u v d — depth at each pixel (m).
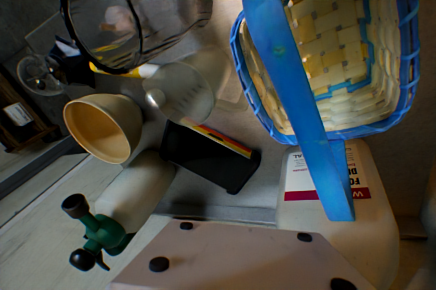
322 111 0.299
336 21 0.271
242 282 0.057
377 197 0.257
